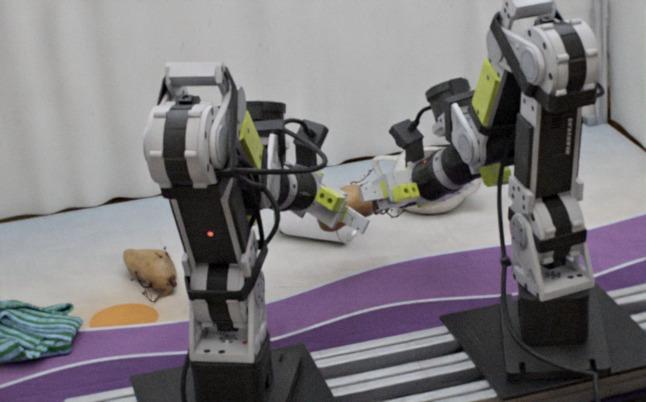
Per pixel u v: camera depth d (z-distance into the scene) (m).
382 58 2.554
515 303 1.944
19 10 2.352
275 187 1.799
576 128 1.758
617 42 2.618
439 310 2.065
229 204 1.629
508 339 1.857
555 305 1.809
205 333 1.769
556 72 1.664
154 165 1.551
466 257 2.214
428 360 1.857
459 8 2.548
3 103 2.409
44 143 2.444
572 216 1.795
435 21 2.549
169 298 2.162
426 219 2.351
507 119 1.864
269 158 1.792
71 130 2.445
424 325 2.029
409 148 2.063
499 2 2.563
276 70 2.508
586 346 1.824
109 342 2.049
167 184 1.570
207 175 1.550
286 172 1.620
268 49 2.489
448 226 2.320
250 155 1.707
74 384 1.947
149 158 1.549
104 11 2.391
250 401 1.734
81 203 2.499
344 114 2.578
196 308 1.714
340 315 2.074
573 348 1.822
